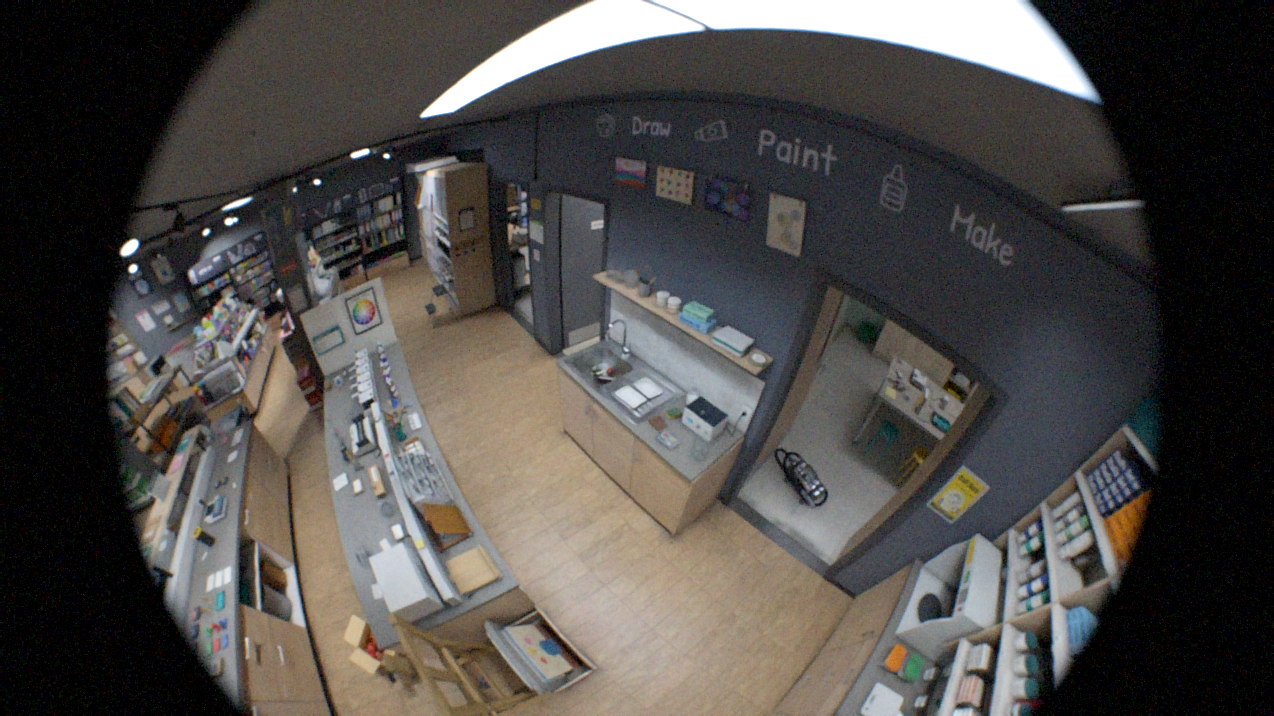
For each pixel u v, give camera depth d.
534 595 2.030
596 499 2.810
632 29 0.548
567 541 2.457
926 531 1.337
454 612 1.154
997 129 0.311
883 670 0.838
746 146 1.516
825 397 4.041
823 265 1.507
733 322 2.100
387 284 5.867
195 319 2.449
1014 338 0.762
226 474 1.112
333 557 1.700
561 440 3.292
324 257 4.793
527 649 1.301
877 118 0.849
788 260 1.653
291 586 1.207
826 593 2.027
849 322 5.579
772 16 0.343
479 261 4.655
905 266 1.155
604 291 2.969
